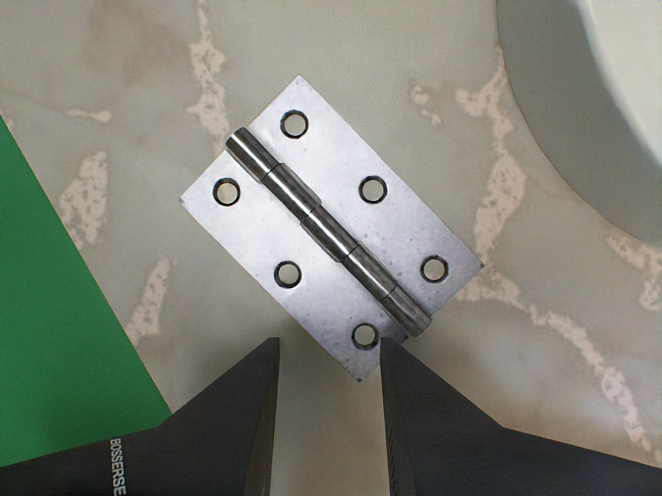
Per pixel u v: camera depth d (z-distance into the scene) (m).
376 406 0.167
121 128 0.163
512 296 0.162
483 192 0.159
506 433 0.093
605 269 0.160
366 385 0.167
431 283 0.161
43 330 0.173
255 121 0.159
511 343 0.163
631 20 0.102
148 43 0.160
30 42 0.161
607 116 0.112
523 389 0.165
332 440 0.169
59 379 0.175
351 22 0.156
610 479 0.081
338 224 0.159
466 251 0.160
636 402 0.163
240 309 0.166
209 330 0.168
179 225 0.165
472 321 0.163
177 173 0.163
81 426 0.176
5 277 0.172
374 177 0.159
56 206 0.166
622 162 0.118
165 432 0.093
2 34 0.162
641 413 0.164
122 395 0.174
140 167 0.164
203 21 0.158
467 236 0.161
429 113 0.158
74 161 0.164
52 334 0.173
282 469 0.171
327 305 0.163
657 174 0.109
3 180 0.169
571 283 0.161
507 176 0.159
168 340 0.168
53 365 0.174
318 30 0.157
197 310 0.167
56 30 0.161
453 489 0.080
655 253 0.159
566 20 0.111
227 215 0.162
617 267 0.160
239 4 0.157
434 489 0.080
